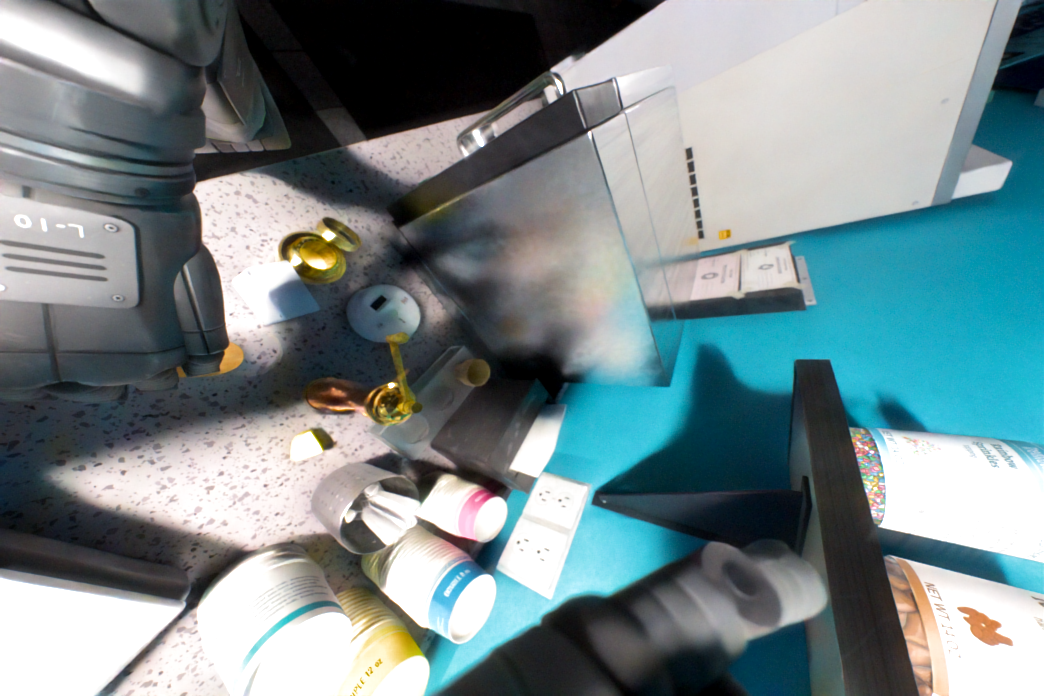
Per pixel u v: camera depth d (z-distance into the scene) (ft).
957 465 0.698
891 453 0.764
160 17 0.264
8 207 0.309
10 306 0.342
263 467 1.181
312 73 3.968
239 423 1.129
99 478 0.888
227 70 0.470
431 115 5.419
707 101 2.304
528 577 1.410
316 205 1.347
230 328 1.117
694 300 2.388
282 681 0.837
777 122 2.238
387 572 1.334
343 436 1.410
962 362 1.417
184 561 1.014
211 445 1.070
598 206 0.997
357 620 1.235
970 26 1.670
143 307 0.410
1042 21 4.555
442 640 1.384
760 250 2.564
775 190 2.536
